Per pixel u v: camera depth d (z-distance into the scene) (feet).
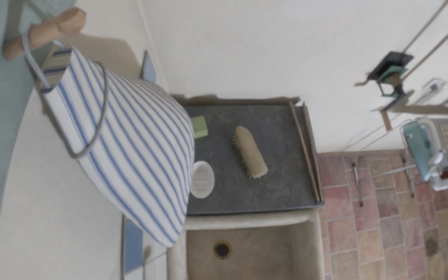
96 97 0.600
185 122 1.102
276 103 2.981
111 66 1.096
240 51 2.028
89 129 0.576
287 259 2.688
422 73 2.227
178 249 2.173
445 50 1.780
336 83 2.534
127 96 0.777
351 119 3.521
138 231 1.370
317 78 2.445
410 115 3.391
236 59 2.134
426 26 1.536
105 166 0.664
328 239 4.807
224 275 2.587
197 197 2.319
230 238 2.777
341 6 1.499
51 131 0.630
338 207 5.111
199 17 1.632
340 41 1.873
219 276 2.580
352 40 1.847
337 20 1.640
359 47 1.928
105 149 0.653
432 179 2.520
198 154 2.505
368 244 4.747
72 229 0.708
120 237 1.141
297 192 2.382
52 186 0.622
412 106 3.067
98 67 0.643
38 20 0.453
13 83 0.397
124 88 0.776
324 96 2.823
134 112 0.798
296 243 2.621
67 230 0.675
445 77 2.245
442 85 2.431
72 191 0.739
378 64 2.151
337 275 4.462
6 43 0.347
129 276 1.122
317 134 4.121
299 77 2.430
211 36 1.834
